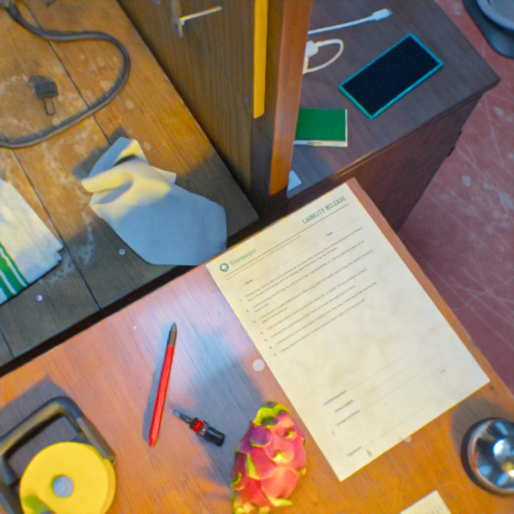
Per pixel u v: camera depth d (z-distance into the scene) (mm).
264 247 795
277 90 613
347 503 704
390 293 777
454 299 1750
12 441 701
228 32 609
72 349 756
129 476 712
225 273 785
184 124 996
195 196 945
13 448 722
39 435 726
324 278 783
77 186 963
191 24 710
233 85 687
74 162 976
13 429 705
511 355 1703
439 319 767
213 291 778
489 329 1725
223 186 963
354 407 735
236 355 754
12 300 909
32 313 903
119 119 998
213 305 773
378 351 755
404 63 983
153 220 936
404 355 753
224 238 937
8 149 982
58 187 963
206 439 725
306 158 944
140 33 1071
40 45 1041
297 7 509
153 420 719
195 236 930
